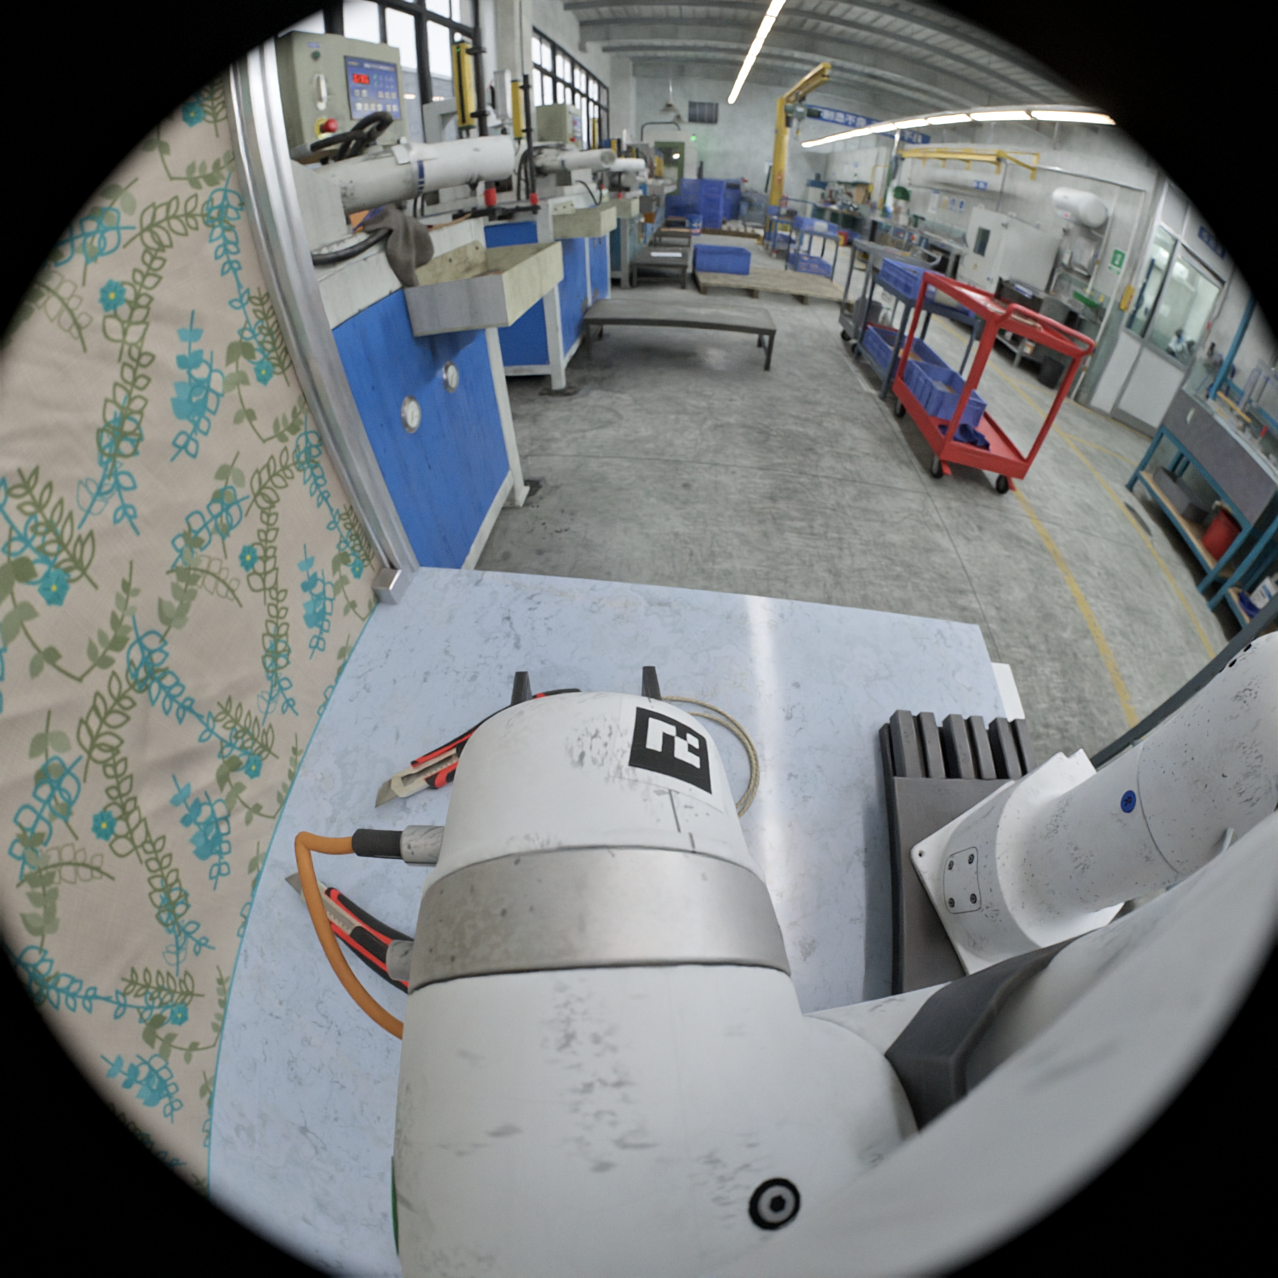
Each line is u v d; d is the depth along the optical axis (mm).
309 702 390
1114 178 1461
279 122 141
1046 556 1617
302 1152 171
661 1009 53
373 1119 205
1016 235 2663
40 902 100
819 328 3180
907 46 3240
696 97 7938
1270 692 74
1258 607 1183
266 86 109
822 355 2766
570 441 1978
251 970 261
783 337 2950
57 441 117
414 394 903
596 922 63
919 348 2520
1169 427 1635
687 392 2286
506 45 2615
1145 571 1617
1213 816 96
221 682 280
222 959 246
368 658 453
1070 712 1170
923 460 1988
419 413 930
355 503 418
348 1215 142
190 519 234
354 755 389
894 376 2276
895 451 2016
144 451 183
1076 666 1276
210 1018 211
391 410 833
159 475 200
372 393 757
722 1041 51
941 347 3291
